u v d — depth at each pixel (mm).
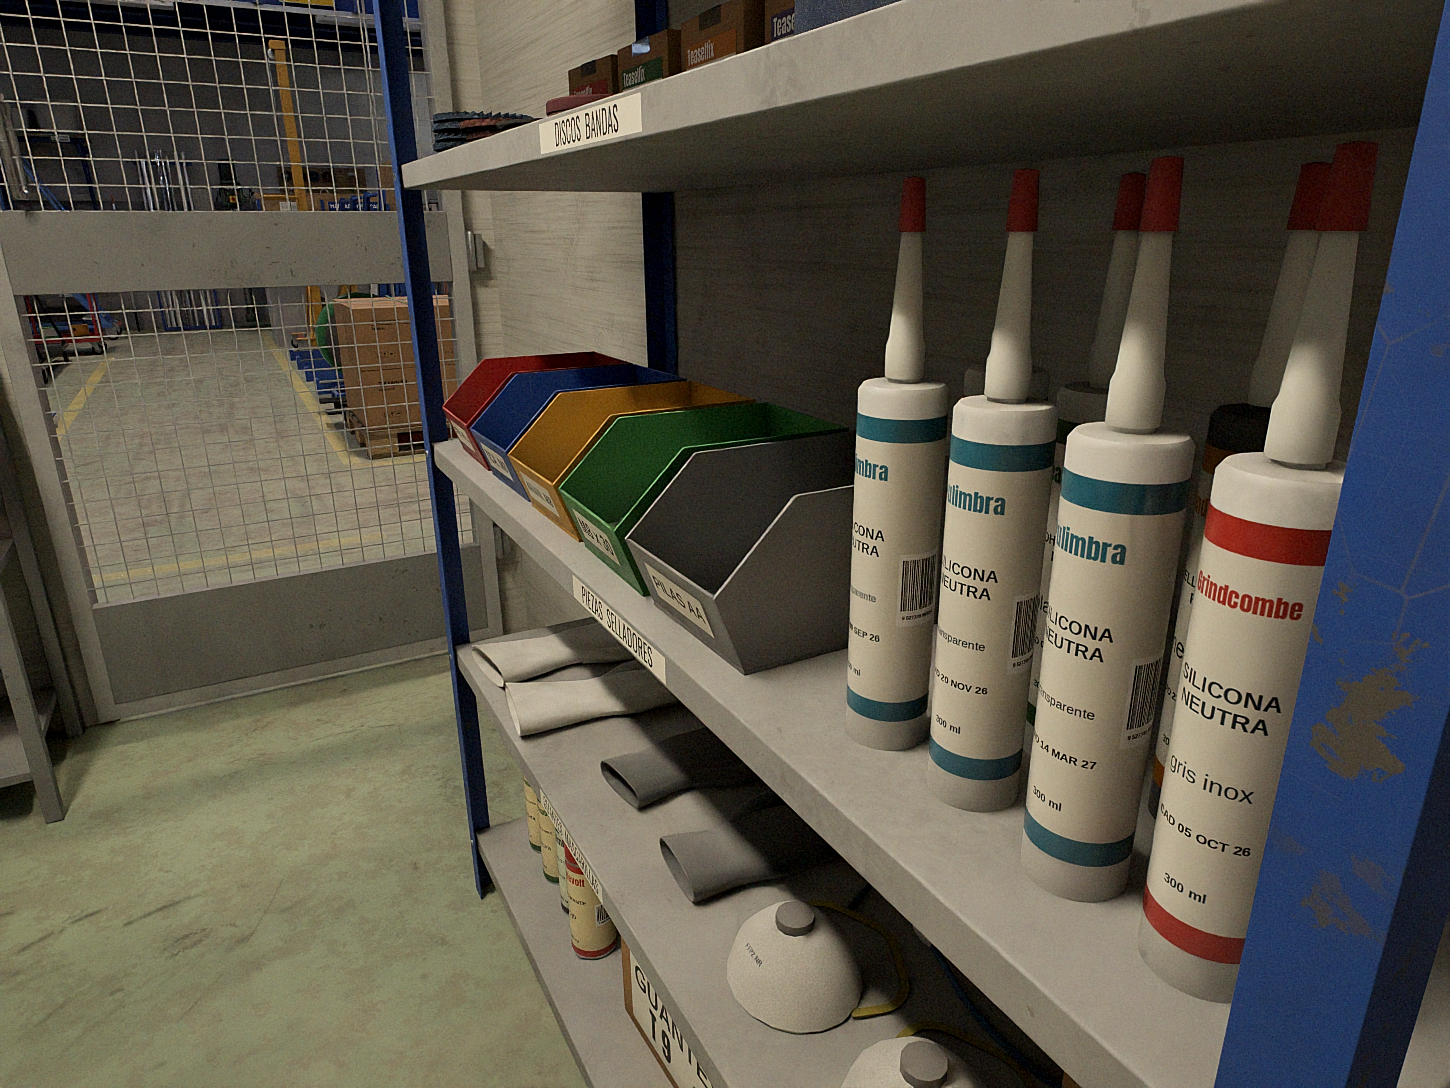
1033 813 431
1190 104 432
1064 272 793
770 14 816
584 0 1581
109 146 10417
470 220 2255
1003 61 318
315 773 1961
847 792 508
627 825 1018
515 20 1900
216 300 10939
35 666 2069
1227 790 341
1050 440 432
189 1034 1325
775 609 638
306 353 8304
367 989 1401
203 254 1973
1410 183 211
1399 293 217
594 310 1774
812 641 663
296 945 1489
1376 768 239
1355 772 244
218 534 3521
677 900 903
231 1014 1358
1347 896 251
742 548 790
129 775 1959
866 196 1008
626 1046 1157
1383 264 578
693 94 508
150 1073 1264
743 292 1272
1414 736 230
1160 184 343
